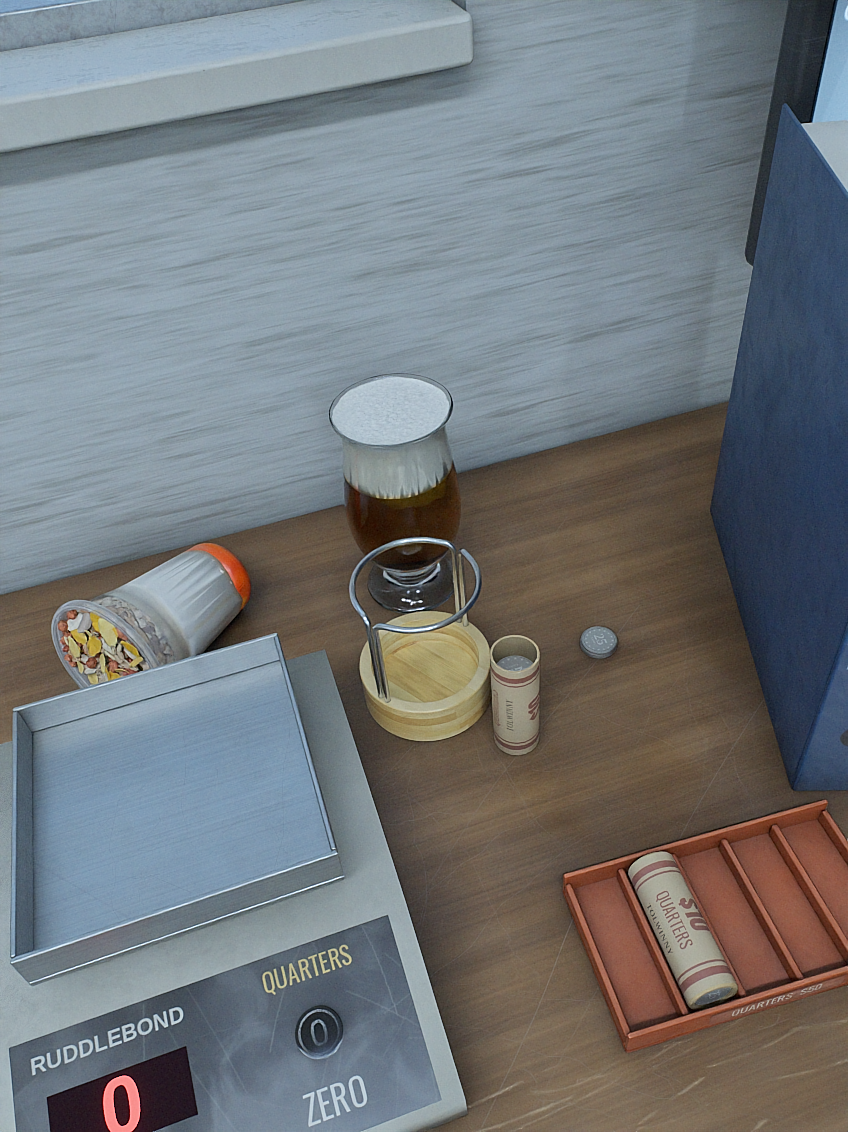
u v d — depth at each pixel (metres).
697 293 0.743
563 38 0.584
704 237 0.710
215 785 0.498
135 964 0.451
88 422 0.655
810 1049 0.449
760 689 0.599
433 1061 0.428
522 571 0.693
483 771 0.572
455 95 0.586
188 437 0.687
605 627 0.647
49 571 0.727
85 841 0.481
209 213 0.587
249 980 0.444
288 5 0.585
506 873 0.524
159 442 0.682
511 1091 0.446
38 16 0.558
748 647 0.624
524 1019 0.468
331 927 0.456
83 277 0.589
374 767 0.581
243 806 0.487
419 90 0.577
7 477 0.664
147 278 0.601
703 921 0.471
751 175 0.688
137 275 0.598
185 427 0.680
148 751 0.518
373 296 0.658
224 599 0.638
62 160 0.543
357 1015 0.437
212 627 0.629
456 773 0.573
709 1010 0.446
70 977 0.449
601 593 0.670
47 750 0.524
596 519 0.727
